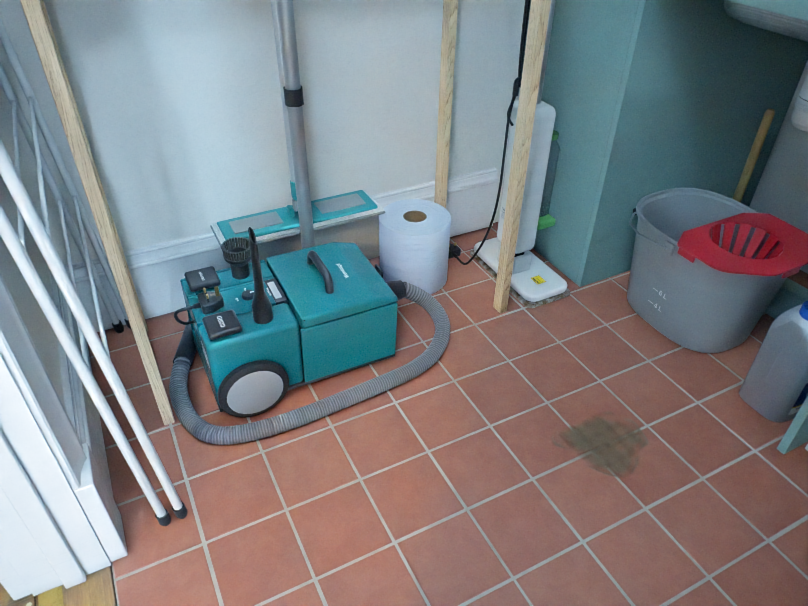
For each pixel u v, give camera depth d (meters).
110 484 1.189
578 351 1.528
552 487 1.216
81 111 1.277
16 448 0.859
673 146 1.585
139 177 1.406
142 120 1.341
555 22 1.536
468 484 1.219
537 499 1.194
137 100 1.315
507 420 1.350
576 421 1.351
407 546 1.113
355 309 1.327
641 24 1.314
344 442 1.296
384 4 1.444
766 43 1.530
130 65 1.272
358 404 1.380
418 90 1.611
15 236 0.737
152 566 1.077
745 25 1.461
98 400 0.915
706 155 1.669
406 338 1.556
